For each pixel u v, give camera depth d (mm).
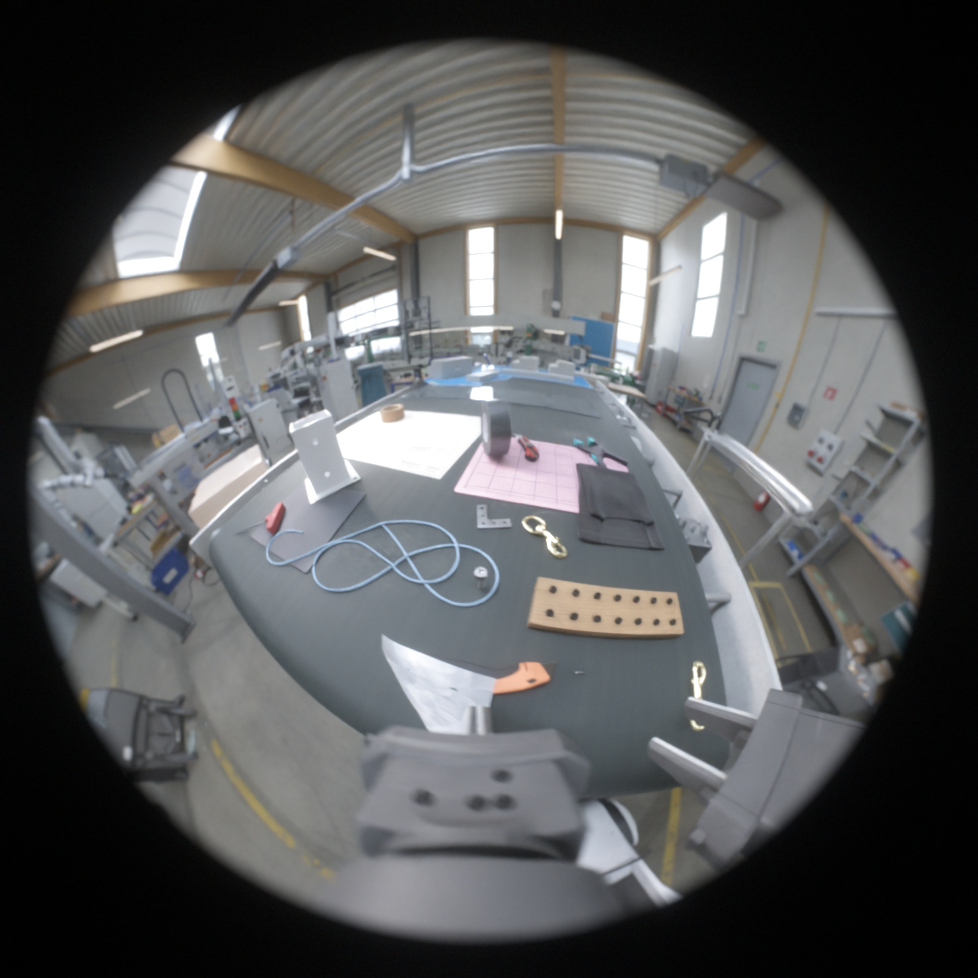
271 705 427
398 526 396
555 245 3880
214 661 437
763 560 909
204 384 4555
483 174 1677
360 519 407
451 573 319
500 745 60
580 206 2386
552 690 180
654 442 768
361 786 270
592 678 183
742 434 1902
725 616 233
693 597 236
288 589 263
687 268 2024
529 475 518
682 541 336
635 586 280
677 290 2757
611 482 473
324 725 455
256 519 386
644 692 149
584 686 177
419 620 259
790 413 842
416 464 565
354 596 277
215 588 815
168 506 619
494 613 270
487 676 187
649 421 3685
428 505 442
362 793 244
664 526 375
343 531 380
